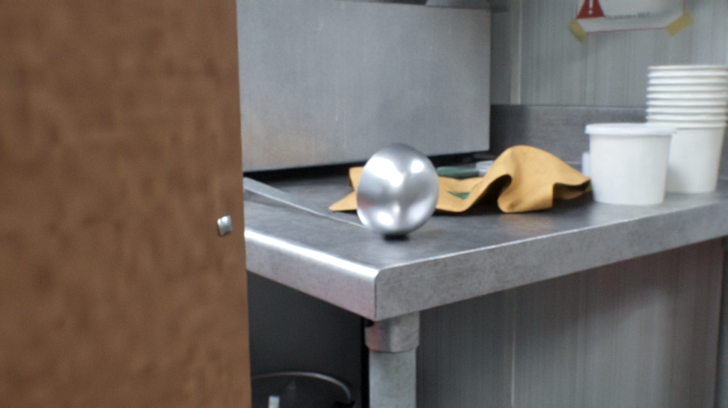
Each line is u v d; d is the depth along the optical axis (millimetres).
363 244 672
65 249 108
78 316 111
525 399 1451
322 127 1111
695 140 942
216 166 135
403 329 639
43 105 103
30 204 103
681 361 1179
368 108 1157
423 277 614
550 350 1389
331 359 1754
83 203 110
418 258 617
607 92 1234
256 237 732
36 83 102
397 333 637
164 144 123
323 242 682
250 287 1600
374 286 584
